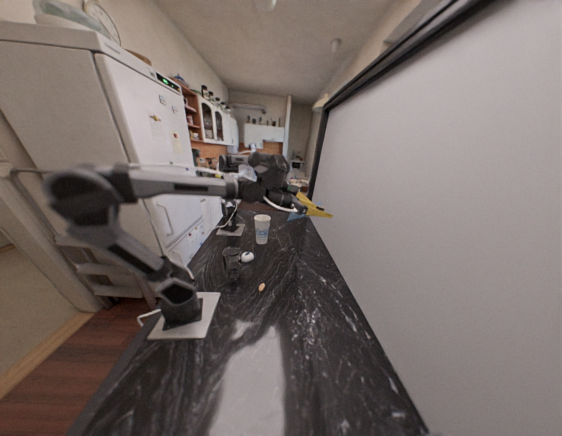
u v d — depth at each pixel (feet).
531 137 0.656
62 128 2.392
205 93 7.438
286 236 3.126
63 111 2.286
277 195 1.419
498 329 0.720
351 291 1.989
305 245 2.893
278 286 1.952
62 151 2.553
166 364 1.155
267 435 0.909
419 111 1.189
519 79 0.695
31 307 3.937
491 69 0.791
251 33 6.101
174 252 3.802
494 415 0.708
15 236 2.809
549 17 0.615
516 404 0.648
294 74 9.013
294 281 2.056
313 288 1.980
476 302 0.805
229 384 1.095
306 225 3.705
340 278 2.195
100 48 1.973
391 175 1.438
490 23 0.798
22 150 2.622
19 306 3.919
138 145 2.638
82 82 2.131
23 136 2.426
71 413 2.515
